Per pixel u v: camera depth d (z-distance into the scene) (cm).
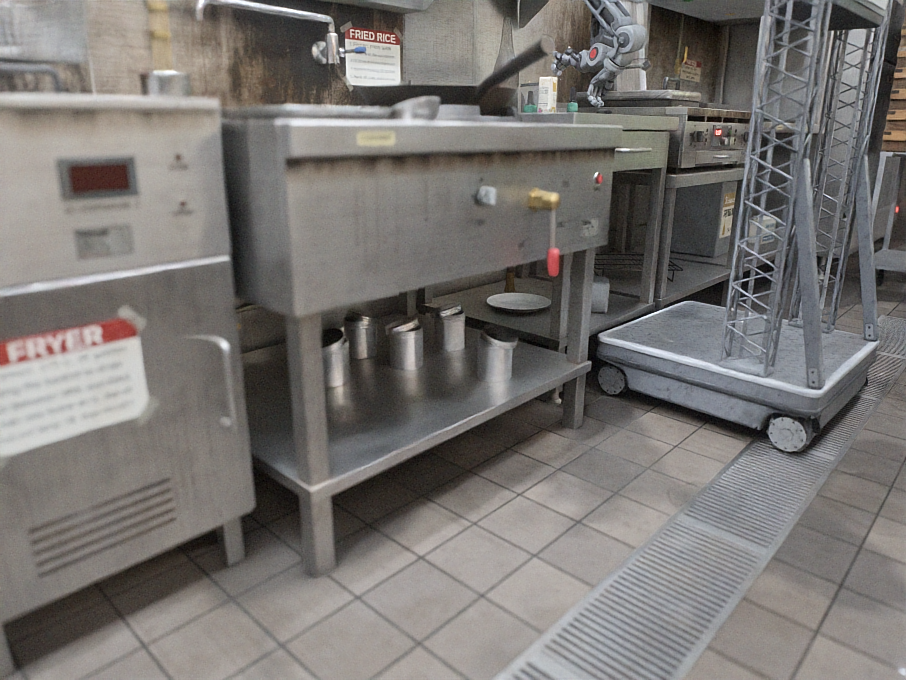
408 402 141.5
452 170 113.3
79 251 84.2
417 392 146.8
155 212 90.4
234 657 96.0
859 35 306.1
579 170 142.5
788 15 141.4
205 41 146.8
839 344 182.1
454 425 130.8
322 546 112.3
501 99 136.4
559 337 179.3
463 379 154.6
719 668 94.5
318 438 106.5
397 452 120.0
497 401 142.3
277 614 104.8
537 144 126.2
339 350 147.2
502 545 123.0
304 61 166.4
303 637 100.1
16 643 97.5
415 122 102.4
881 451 159.3
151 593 109.0
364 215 101.1
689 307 219.0
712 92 352.5
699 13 183.7
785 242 146.9
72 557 91.5
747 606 107.0
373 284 105.5
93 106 81.4
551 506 135.9
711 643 99.2
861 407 184.6
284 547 121.8
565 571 115.8
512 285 227.9
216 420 104.2
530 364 164.7
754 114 145.9
